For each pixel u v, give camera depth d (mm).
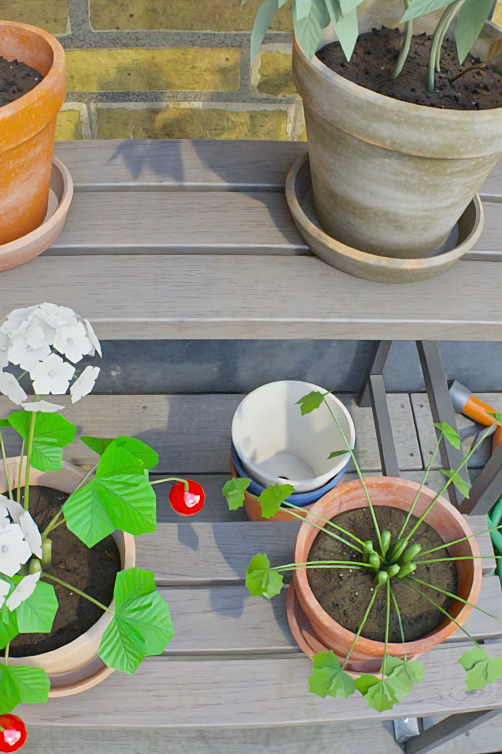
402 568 515
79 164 527
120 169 525
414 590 521
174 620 613
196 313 447
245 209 506
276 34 690
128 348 1074
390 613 518
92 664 579
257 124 777
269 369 1133
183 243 482
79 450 1093
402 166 390
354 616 513
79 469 525
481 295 473
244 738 864
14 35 424
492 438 1152
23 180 418
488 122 357
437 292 471
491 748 866
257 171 532
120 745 847
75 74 712
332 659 453
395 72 401
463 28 304
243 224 497
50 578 466
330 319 452
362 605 520
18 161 401
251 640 607
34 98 371
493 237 508
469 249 465
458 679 594
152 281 460
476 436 1105
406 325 458
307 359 1117
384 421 1050
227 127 778
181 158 537
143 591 433
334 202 448
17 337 364
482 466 1124
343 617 513
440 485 1096
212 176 526
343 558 543
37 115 381
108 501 426
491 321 460
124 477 439
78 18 661
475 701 583
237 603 626
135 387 1154
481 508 677
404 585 520
